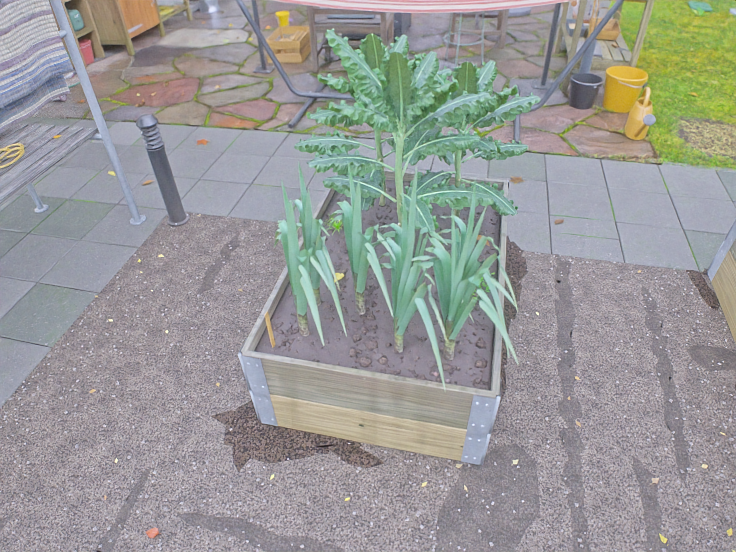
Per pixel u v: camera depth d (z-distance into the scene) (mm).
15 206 2987
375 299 1802
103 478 1686
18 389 1972
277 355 1624
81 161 3382
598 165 3130
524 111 1816
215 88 4273
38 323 2242
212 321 2228
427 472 1676
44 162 2228
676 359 1988
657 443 1721
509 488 1625
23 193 3102
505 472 1667
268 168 3211
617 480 1630
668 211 2743
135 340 2155
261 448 1753
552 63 4503
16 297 2375
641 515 1541
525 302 2252
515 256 2488
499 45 4805
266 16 5955
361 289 1668
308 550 1497
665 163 3133
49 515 1589
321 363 1537
